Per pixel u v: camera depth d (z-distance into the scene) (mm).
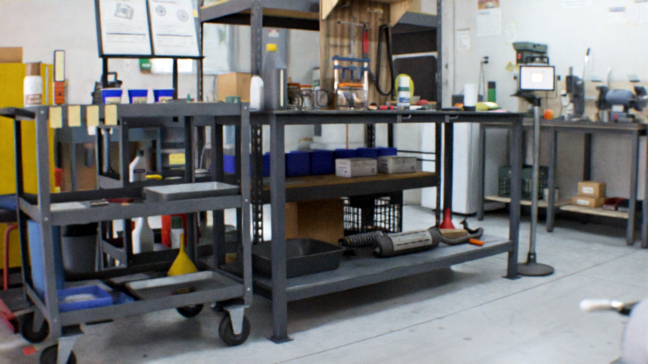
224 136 5574
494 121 2988
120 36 2260
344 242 2987
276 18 3582
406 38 3828
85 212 1882
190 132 2586
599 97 4241
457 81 5740
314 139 6595
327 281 2462
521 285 3056
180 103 2048
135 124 2532
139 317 2574
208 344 2293
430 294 2947
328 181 3177
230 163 3195
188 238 2620
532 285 3048
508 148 5331
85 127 4817
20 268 2944
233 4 2972
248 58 6315
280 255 2308
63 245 2992
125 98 5579
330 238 3574
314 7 3005
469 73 5618
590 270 3292
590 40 4594
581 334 2319
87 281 2319
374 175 3447
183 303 2112
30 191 3056
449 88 5805
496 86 5385
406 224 4794
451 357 2161
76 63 5266
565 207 4322
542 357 2115
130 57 2270
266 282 2427
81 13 5241
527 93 4824
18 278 2829
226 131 5508
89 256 3055
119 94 2272
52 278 1825
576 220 4818
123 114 1932
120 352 2171
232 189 2223
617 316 2501
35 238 2084
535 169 3258
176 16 2417
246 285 2254
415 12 3411
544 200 4595
